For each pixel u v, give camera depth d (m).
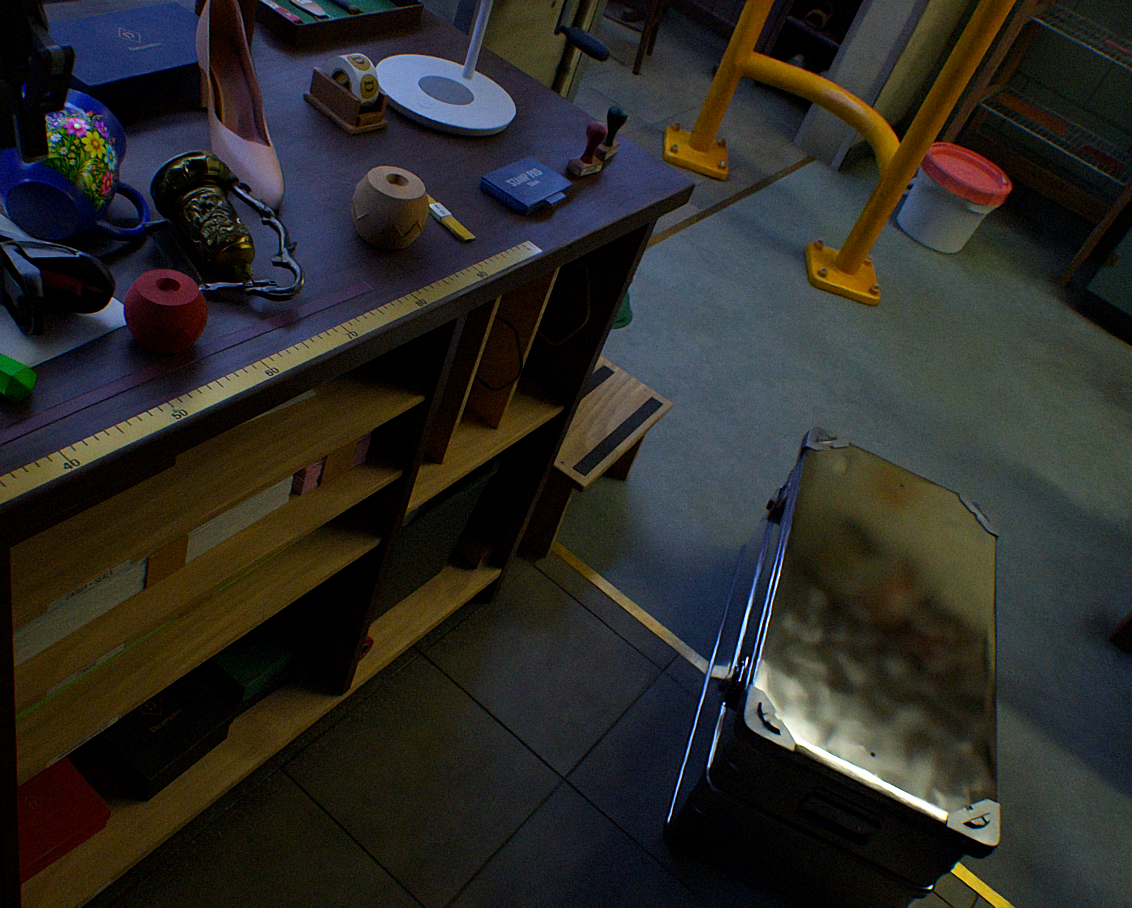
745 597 2.043
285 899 1.554
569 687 1.978
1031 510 2.853
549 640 2.042
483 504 1.957
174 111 1.215
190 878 1.534
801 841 1.688
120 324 0.941
